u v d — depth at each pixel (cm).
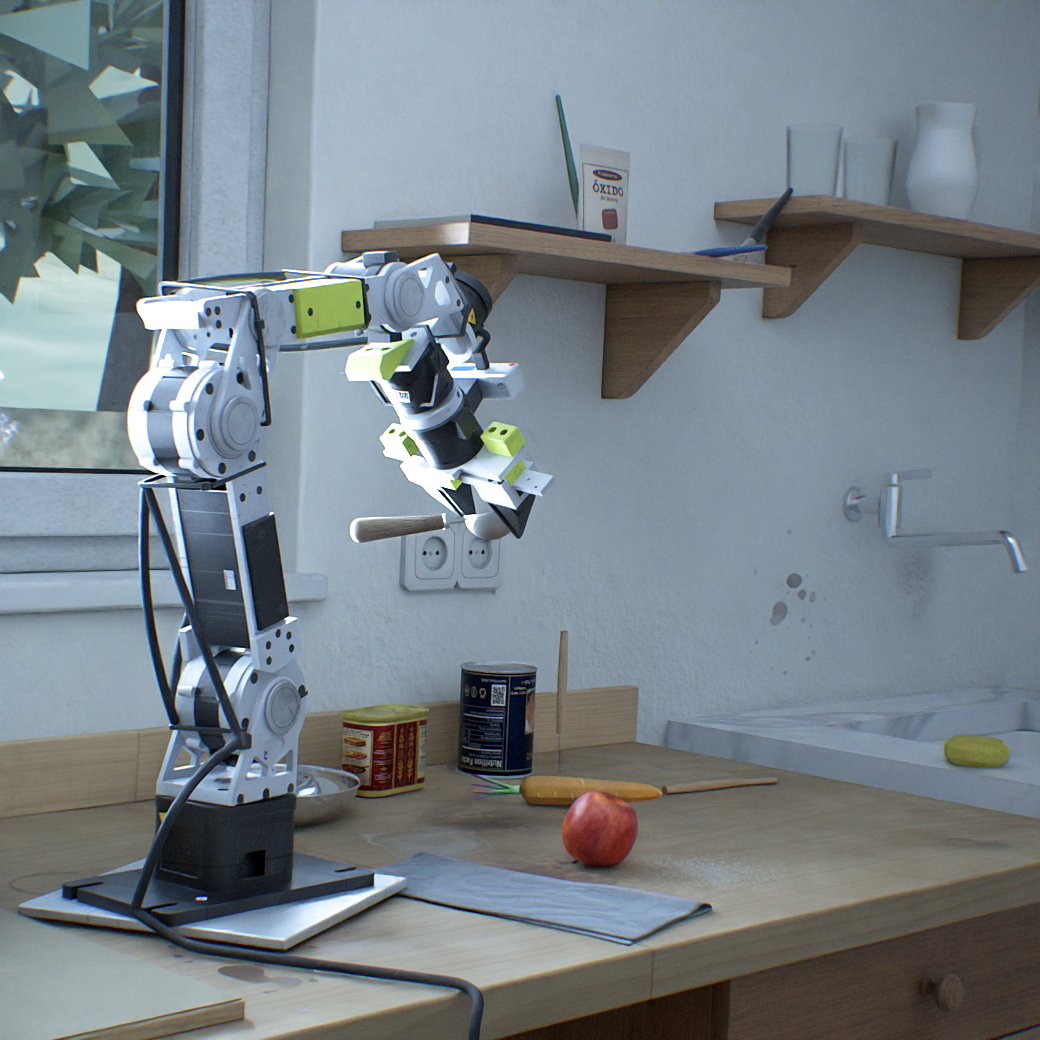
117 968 129.9
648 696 249.5
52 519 193.9
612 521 242.8
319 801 181.7
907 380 284.8
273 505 211.9
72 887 148.3
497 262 204.8
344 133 209.6
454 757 222.6
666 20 243.9
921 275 285.5
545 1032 174.4
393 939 144.7
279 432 211.1
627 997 143.6
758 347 260.6
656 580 249.2
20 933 137.9
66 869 163.4
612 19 237.2
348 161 210.2
